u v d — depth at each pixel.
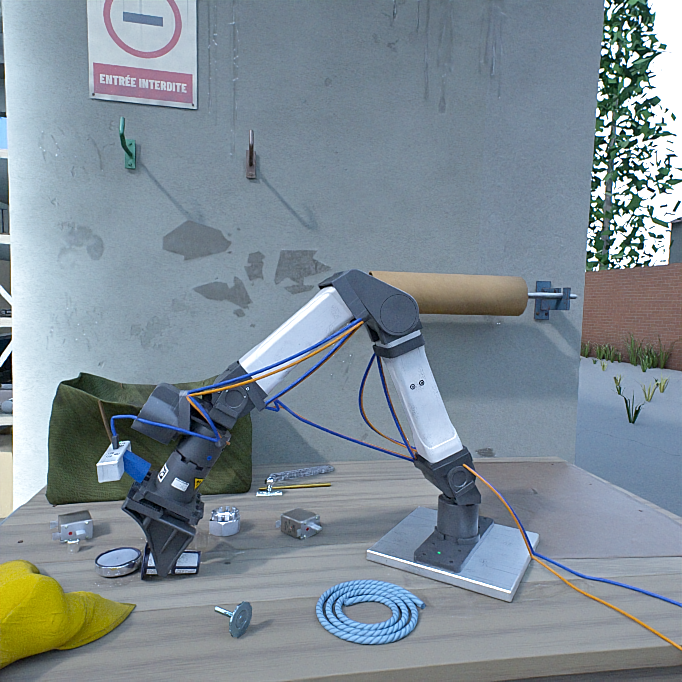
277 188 1.243
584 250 1.398
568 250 1.389
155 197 1.196
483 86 1.316
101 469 0.665
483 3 1.302
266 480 1.055
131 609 0.657
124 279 1.196
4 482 2.630
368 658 0.582
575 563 0.816
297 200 1.253
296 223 1.257
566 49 1.349
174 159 1.197
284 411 1.283
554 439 1.421
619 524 0.970
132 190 1.186
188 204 1.209
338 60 1.248
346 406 1.310
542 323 1.391
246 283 1.245
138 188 1.188
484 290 1.212
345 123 1.261
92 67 1.152
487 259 1.351
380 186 1.287
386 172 1.287
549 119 1.354
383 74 1.269
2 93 6.314
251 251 1.242
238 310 1.242
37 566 0.765
